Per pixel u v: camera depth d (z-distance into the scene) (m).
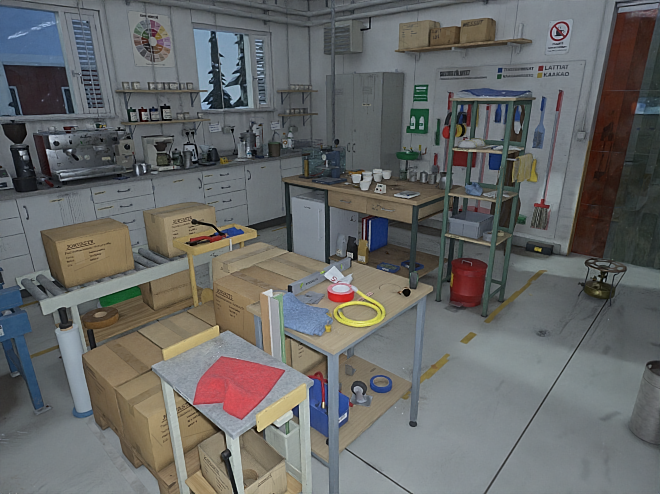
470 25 4.315
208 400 1.357
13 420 2.296
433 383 2.555
